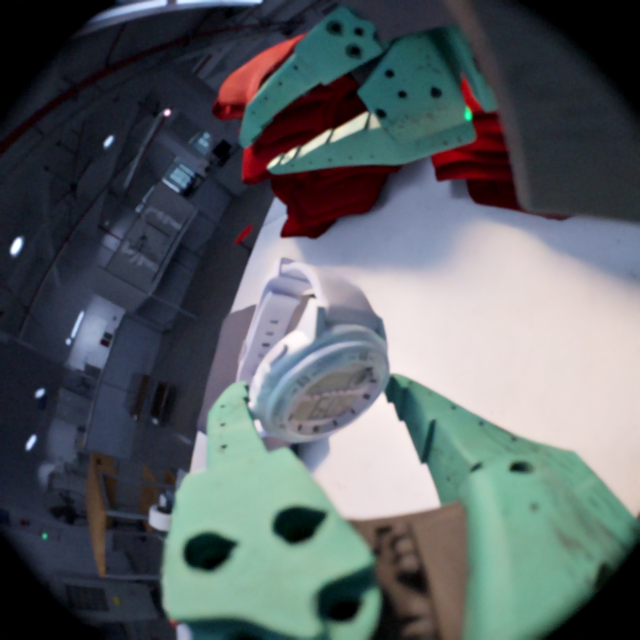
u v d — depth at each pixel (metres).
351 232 0.509
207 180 5.121
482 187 0.341
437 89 0.056
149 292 2.834
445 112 0.061
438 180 0.352
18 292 4.551
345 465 0.308
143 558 2.047
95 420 3.133
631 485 0.088
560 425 0.173
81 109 1.788
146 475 1.650
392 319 0.362
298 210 0.556
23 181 2.316
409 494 0.242
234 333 0.550
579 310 0.196
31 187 2.531
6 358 3.541
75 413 4.920
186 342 3.362
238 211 4.615
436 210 0.390
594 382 0.162
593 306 0.184
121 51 2.177
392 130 0.072
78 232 8.480
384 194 0.497
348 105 0.464
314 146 0.100
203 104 4.079
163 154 10.553
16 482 2.064
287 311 0.114
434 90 0.058
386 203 0.480
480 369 0.256
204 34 2.991
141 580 1.878
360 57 0.050
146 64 2.809
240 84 0.341
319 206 0.503
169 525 0.500
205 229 5.028
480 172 0.267
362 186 0.457
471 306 0.292
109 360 3.551
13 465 2.452
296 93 0.074
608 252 0.180
